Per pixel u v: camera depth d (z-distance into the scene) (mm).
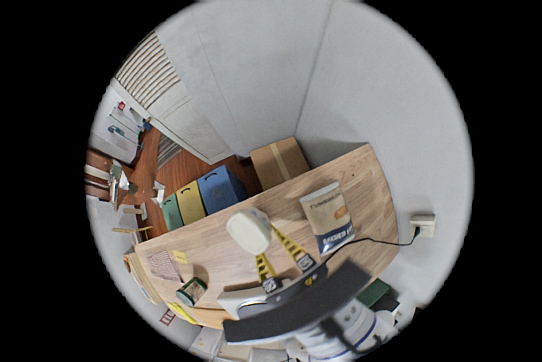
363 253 259
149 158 1203
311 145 846
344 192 299
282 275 244
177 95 316
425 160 126
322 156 764
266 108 585
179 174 1182
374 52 91
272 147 932
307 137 846
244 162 1119
